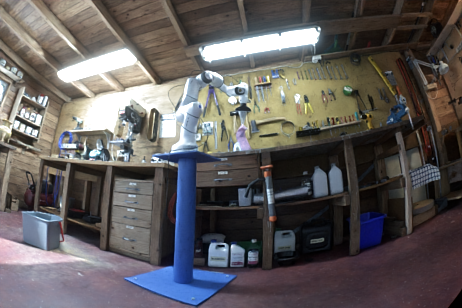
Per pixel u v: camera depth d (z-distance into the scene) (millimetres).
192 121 1430
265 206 1315
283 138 1936
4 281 422
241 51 2050
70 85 3296
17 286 441
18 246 905
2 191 1717
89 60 2391
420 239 460
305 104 1979
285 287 719
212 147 2186
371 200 1316
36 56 2660
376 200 1286
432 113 1188
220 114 2285
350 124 1648
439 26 1089
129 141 2353
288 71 2239
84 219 1812
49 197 2472
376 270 483
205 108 2392
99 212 2261
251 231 1710
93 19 2105
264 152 1514
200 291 800
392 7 1412
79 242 1531
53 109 3350
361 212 1316
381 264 511
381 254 625
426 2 1030
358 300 328
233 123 2222
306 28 1709
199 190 1972
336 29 1728
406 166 915
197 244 1394
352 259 773
